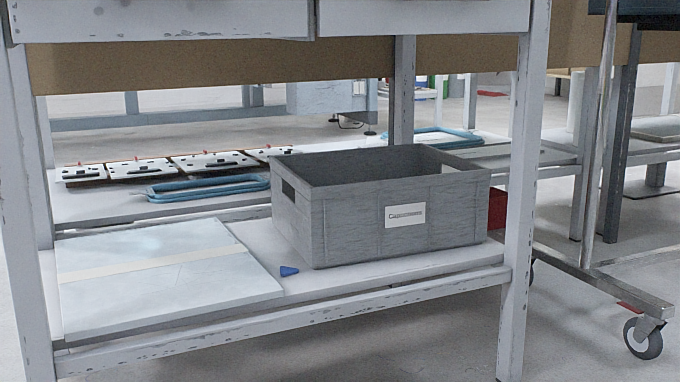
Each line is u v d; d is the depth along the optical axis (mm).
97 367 956
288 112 4122
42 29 806
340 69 1600
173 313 1007
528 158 1192
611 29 1403
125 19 843
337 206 1182
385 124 4630
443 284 1194
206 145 3927
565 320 1625
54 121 3932
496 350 1483
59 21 811
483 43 1757
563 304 1715
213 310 1037
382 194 1211
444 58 1718
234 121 4836
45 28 807
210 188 1797
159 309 1015
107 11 831
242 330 1042
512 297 1269
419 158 1560
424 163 1550
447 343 1517
